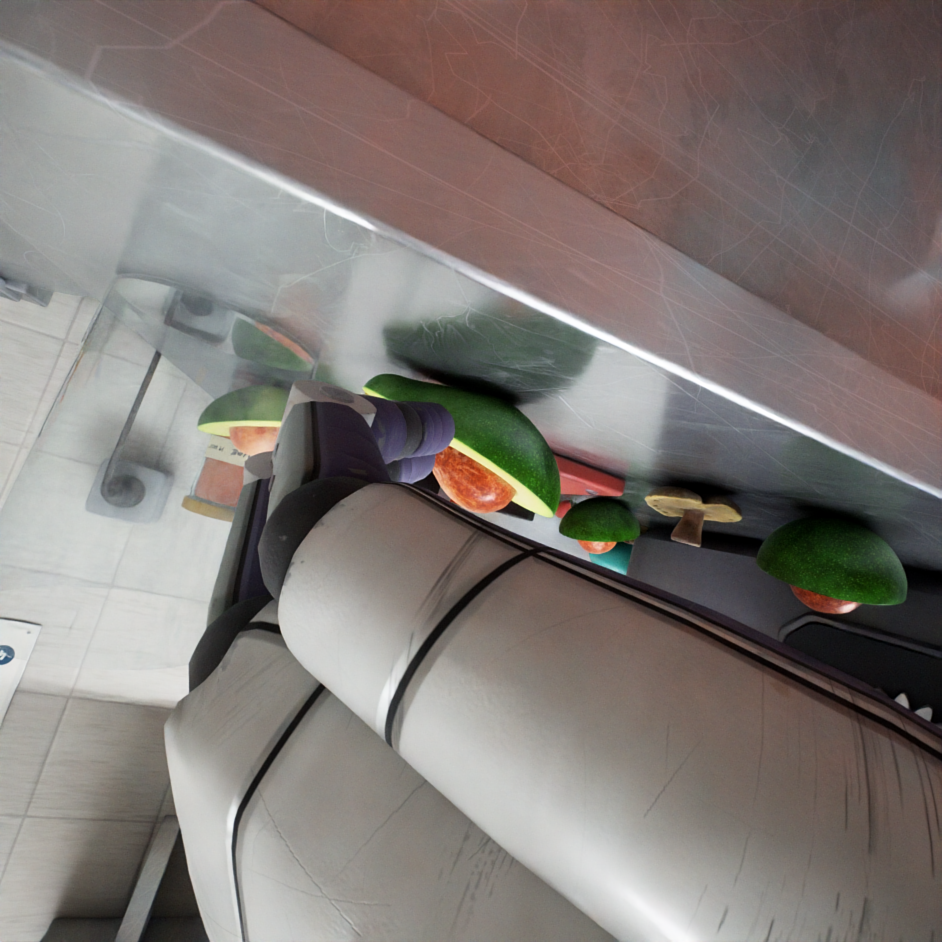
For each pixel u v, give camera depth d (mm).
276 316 196
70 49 93
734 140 174
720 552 467
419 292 139
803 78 189
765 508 302
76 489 613
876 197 203
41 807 590
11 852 578
